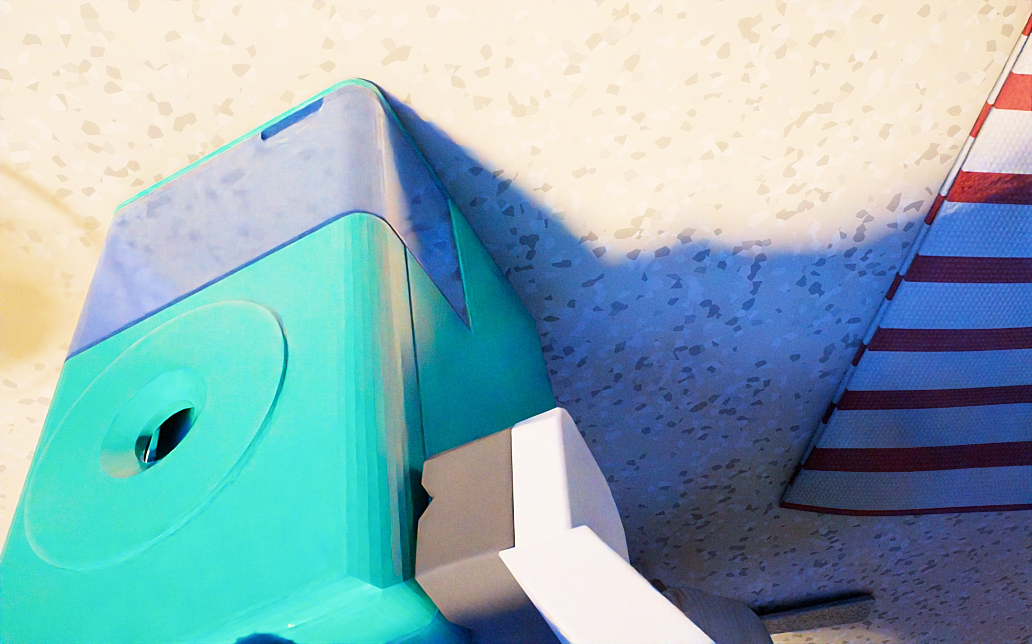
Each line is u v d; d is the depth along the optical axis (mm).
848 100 160
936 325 197
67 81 138
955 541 266
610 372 198
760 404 212
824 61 154
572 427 88
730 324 193
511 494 78
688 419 212
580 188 165
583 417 206
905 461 229
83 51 135
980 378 212
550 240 171
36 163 146
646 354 196
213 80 141
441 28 141
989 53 158
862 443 222
